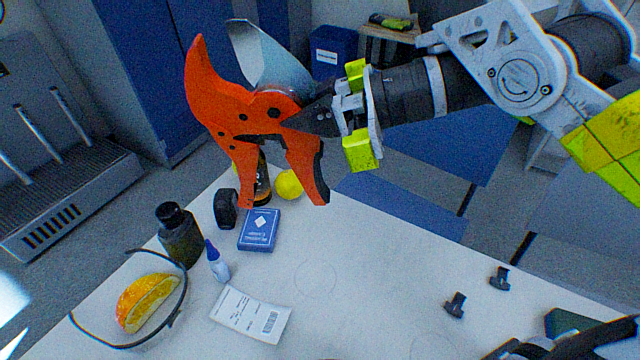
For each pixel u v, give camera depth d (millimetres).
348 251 613
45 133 1587
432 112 291
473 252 603
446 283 563
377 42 2362
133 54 1395
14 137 1486
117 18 1288
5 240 1322
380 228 647
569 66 191
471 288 555
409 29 1974
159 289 536
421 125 919
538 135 1732
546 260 1378
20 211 1425
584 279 1314
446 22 242
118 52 1343
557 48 193
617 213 679
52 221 1452
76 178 1558
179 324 530
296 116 314
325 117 303
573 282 1307
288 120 321
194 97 321
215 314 529
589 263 1362
